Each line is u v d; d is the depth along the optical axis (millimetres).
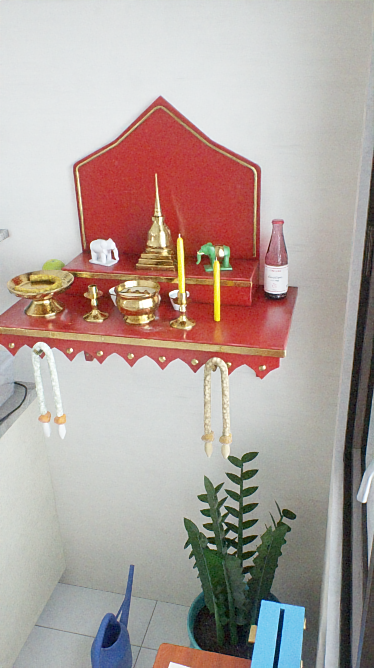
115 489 2003
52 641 2056
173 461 1892
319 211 1448
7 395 1801
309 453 1756
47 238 1656
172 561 2086
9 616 1837
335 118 1350
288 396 1690
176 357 1318
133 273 1470
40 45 1436
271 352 1244
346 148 1372
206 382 1283
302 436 1737
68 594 2230
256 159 1430
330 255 1488
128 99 1441
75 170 1535
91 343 1356
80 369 1823
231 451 1821
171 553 2070
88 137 1505
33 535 1952
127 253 1603
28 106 1507
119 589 2216
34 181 1592
